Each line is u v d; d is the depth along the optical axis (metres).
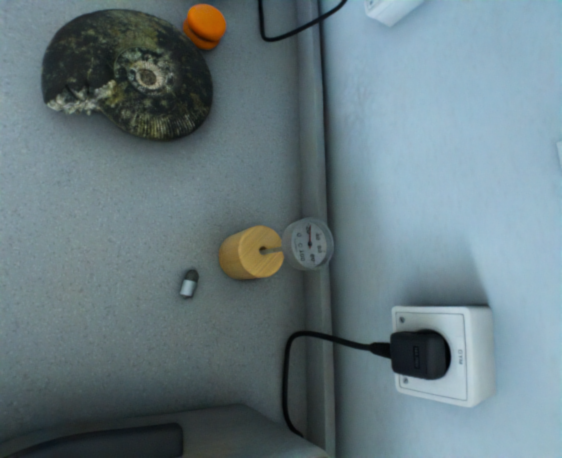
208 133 0.431
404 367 0.274
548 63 0.252
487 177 0.290
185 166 0.407
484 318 0.266
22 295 0.297
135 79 0.356
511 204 0.269
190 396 0.362
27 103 0.326
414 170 0.360
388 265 0.378
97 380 0.318
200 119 0.392
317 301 0.436
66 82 0.306
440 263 0.323
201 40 0.432
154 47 0.368
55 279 0.316
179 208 0.394
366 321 0.399
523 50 0.267
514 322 0.257
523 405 0.243
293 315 0.449
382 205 0.394
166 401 0.349
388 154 0.394
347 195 0.449
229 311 0.403
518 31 0.272
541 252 0.244
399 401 0.346
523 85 0.265
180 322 0.371
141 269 0.360
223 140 0.441
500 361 0.262
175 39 0.380
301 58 0.530
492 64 0.289
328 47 0.520
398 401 0.347
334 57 0.504
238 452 0.248
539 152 0.251
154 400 0.342
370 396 0.381
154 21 0.371
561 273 0.231
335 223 0.465
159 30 0.371
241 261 0.357
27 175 0.316
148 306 0.357
